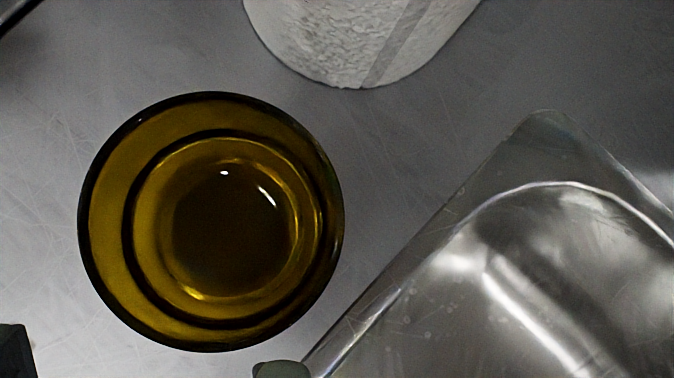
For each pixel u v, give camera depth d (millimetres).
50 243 253
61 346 249
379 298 263
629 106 286
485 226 392
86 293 252
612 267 331
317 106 270
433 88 276
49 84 258
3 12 259
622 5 290
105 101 260
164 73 264
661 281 306
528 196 295
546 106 281
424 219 270
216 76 266
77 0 263
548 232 351
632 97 286
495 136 277
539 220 344
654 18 291
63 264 252
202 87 265
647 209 280
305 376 129
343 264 265
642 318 352
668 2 293
